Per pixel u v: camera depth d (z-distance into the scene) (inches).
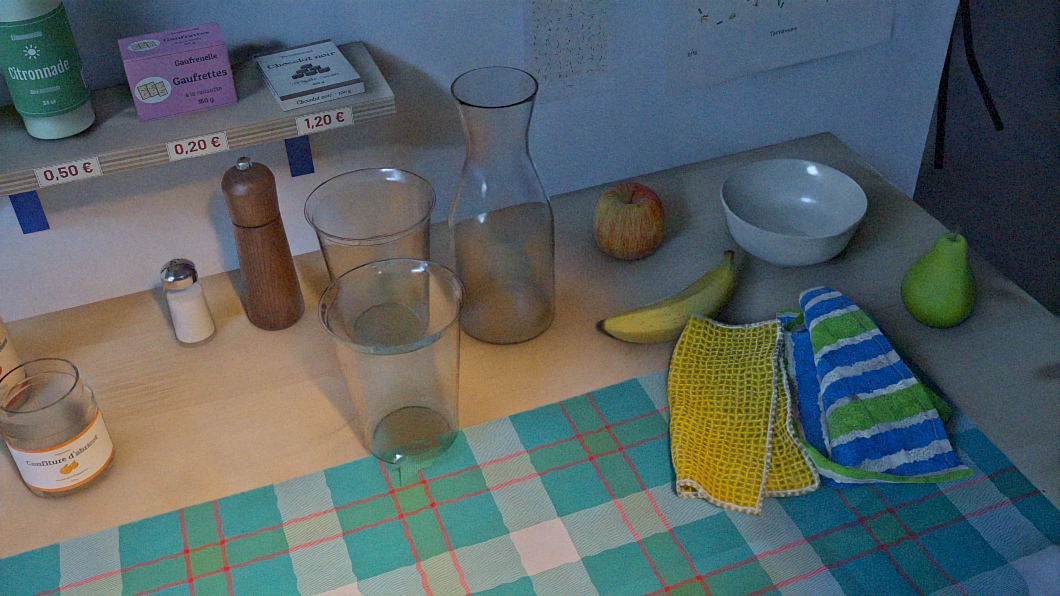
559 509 33.35
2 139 35.30
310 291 42.56
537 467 34.76
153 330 40.91
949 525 32.43
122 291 43.26
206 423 36.84
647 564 31.60
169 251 42.97
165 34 35.88
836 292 38.55
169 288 38.49
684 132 48.95
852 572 31.18
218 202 42.48
